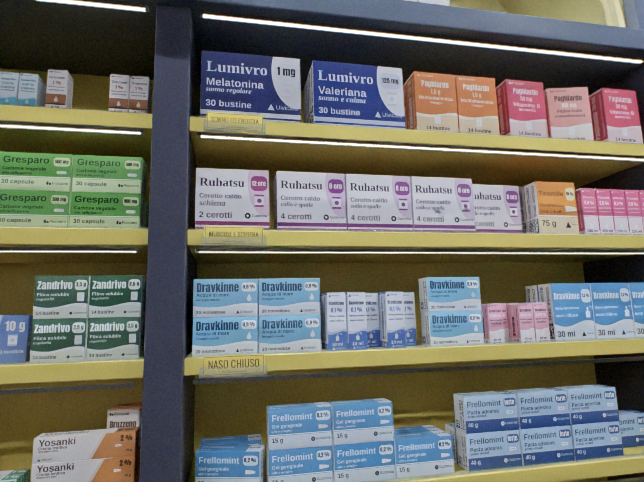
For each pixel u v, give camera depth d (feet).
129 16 2.961
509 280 4.117
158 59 2.788
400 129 3.121
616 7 3.621
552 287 3.229
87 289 2.618
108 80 3.676
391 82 3.234
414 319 3.127
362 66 3.206
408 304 3.135
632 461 3.074
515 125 3.385
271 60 3.073
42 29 3.070
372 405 2.841
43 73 3.583
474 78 3.380
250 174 2.919
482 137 3.241
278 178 2.953
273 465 2.669
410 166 3.614
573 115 3.553
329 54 3.450
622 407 3.855
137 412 2.822
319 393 3.619
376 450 2.802
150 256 2.596
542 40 3.340
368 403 2.839
